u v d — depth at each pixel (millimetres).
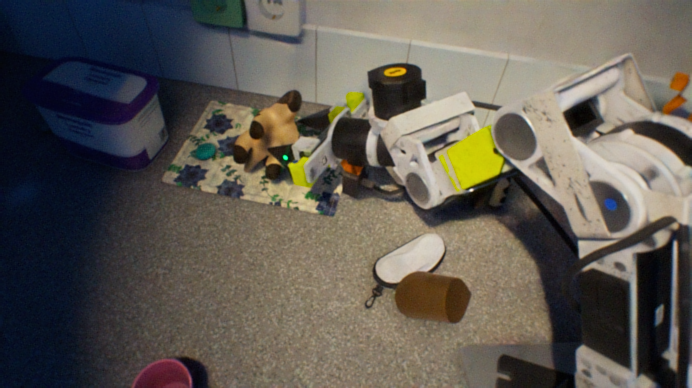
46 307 555
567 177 300
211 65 813
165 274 590
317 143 543
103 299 564
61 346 525
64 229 629
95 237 623
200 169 705
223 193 676
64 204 657
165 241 623
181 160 716
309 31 718
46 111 645
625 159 273
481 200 619
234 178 695
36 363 511
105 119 608
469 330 555
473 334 552
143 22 774
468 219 665
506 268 614
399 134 453
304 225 648
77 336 533
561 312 574
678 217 252
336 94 801
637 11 603
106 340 531
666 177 256
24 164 705
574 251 450
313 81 790
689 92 533
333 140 551
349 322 556
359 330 550
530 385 495
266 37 744
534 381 498
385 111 487
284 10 665
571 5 616
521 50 680
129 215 649
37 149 726
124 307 558
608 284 317
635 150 266
